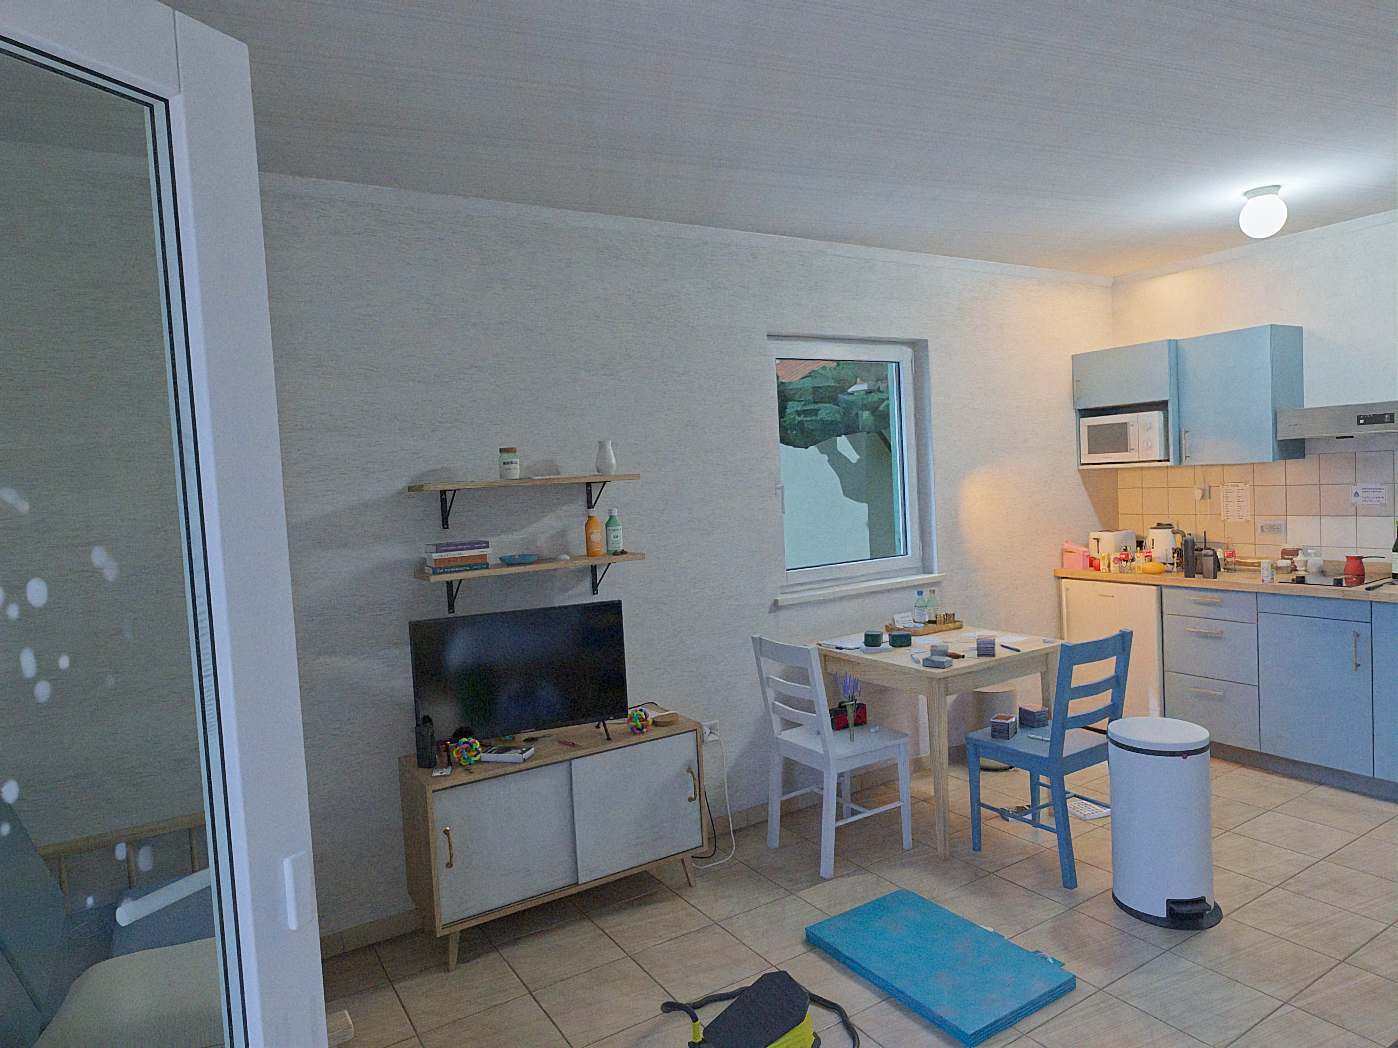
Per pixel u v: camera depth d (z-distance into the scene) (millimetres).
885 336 4209
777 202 3338
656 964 2765
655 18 1955
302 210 2842
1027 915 2937
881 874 3291
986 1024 2320
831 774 3278
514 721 3039
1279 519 4477
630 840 3096
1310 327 4293
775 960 2750
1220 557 4434
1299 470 4382
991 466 4623
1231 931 2772
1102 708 3212
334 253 2895
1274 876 3110
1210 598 4226
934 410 4391
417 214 3035
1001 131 2742
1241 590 4102
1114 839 2983
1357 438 4161
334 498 2907
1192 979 2532
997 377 4637
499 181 2942
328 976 2800
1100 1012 2406
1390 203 3832
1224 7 2046
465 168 2806
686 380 3621
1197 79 2436
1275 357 4183
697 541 3661
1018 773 4268
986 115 2608
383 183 2900
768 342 3963
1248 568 4396
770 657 3439
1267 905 2917
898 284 4247
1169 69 2362
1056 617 4931
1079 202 3557
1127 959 2650
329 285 2889
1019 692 4771
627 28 1992
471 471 3150
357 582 2949
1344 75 2463
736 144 2728
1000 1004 2401
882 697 4233
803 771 3981
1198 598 4232
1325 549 4310
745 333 3774
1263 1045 2237
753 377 3800
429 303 3062
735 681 3775
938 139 2780
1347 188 3568
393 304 2997
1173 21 2099
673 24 1986
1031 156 2984
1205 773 2836
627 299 3471
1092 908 2960
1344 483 4221
